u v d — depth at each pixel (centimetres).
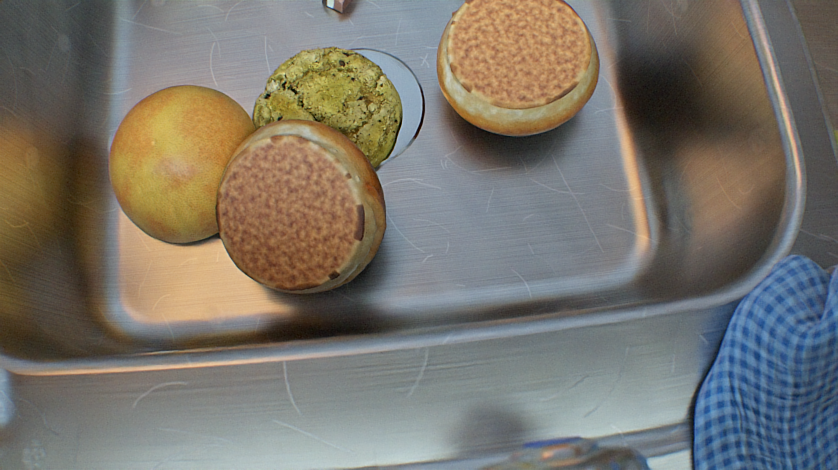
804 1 51.1
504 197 46.6
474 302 44.5
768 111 31.9
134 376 27.6
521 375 27.9
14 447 26.7
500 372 27.9
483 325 28.7
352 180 39.2
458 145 47.5
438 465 27.0
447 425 27.4
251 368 27.8
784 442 26.2
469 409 27.5
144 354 28.3
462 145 47.5
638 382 27.8
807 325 24.7
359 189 39.4
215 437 27.1
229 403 27.5
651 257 44.9
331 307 44.4
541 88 41.9
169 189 41.7
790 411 25.8
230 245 40.9
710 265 36.5
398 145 47.4
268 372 27.8
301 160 39.3
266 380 27.7
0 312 32.0
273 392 27.6
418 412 27.5
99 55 47.4
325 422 27.4
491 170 47.1
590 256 45.5
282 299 44.6
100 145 46.2
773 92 31.4
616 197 46.4
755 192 33.8
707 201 39.5
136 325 43.8
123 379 27.6
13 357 28.1
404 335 28.5
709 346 28.2
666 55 42.6
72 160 43.6
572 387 27.8
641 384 27.8
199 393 27.5
